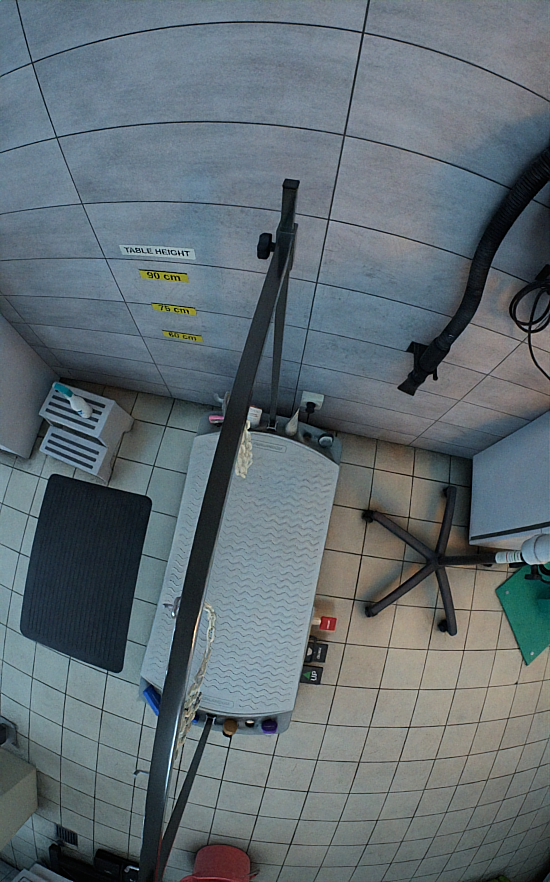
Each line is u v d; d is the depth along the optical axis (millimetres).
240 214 677
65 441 1487
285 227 526
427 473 1671
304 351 1145
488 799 1047
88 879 668
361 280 800
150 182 608
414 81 335
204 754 1176
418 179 511
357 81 360
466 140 405
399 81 343
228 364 1320
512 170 422
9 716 1108
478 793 1072
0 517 1471
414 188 532
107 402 1435
